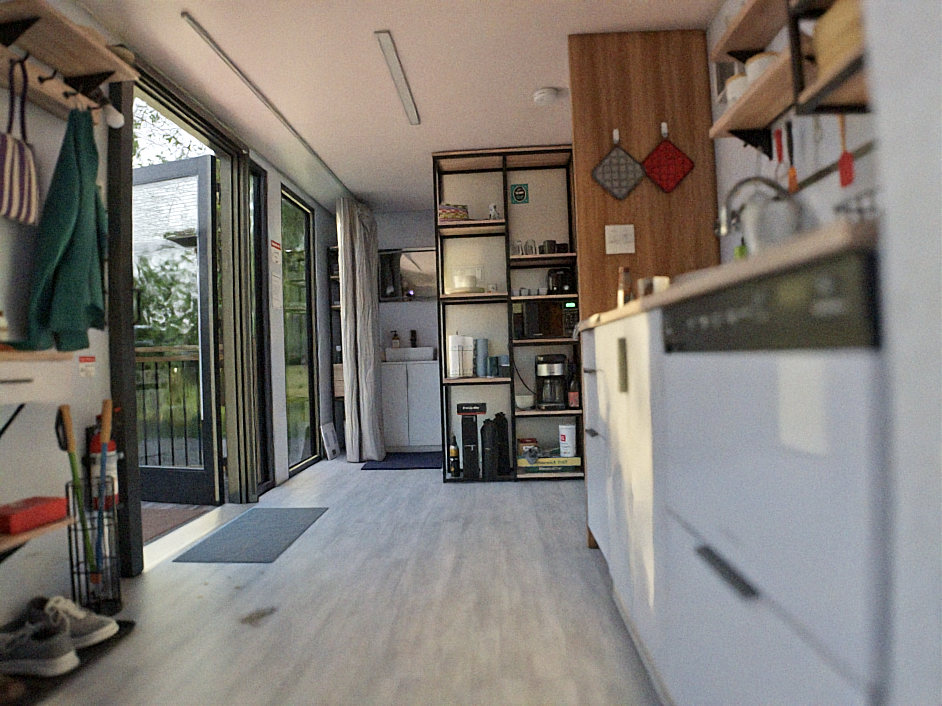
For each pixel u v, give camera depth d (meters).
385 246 4.755
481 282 3.529
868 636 0.447
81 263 1.507
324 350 4.282
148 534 2.340
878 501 0.447
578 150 2.060
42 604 1.463
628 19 1.971
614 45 2.052
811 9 1.058
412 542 2.194
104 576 1.652
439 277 3.247
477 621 1.508
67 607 1.416
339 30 1.987
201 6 1.794
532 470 3.241
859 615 0.458
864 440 0.452
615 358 1.470
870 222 0.450
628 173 2.029
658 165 2.022
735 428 0.719
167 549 2.145
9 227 1.461
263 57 2.141
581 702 1.124
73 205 1.491
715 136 1.658
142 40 1.962
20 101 1.383
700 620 0.861
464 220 3.332
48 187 1.604
